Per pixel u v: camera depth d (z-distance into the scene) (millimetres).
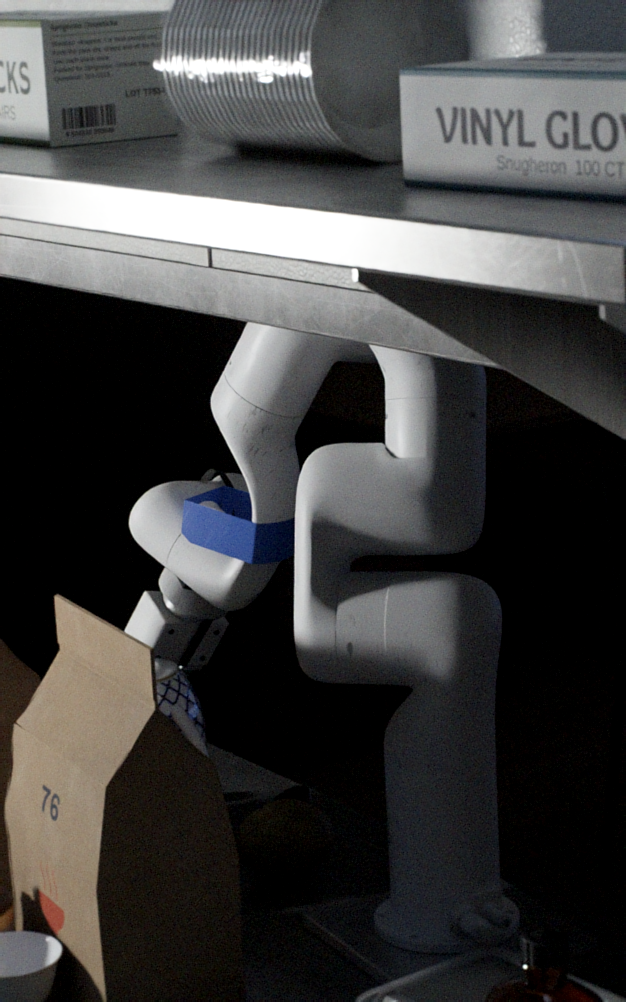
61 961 2014
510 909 2093
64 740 1996
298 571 2019
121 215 1372
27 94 1639
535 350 1321
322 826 2239
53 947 2000
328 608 2006
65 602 2048
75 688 2024
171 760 1932
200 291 1878
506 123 1212
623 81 1145
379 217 1170
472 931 2008
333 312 1735
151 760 1923
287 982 2027
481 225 1109
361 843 2324
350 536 2013
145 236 1355
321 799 2447
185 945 1965
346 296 1718
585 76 1164
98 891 1915
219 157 1498
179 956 1964
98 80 1635
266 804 2250
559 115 1182
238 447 2181
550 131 1189
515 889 2161
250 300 1822
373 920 2110
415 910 2050
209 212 1295
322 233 1212
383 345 1692
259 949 2096
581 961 2038
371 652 2000
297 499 2027
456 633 1982
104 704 1974
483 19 1548
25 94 1642
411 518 1994
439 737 2004
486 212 1151
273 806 2237
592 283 1050
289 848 2218
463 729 2006
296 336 2127
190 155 1522
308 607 2009
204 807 1950
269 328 2136
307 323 1765
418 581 2009
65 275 2052
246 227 1268
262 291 1806
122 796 1914
